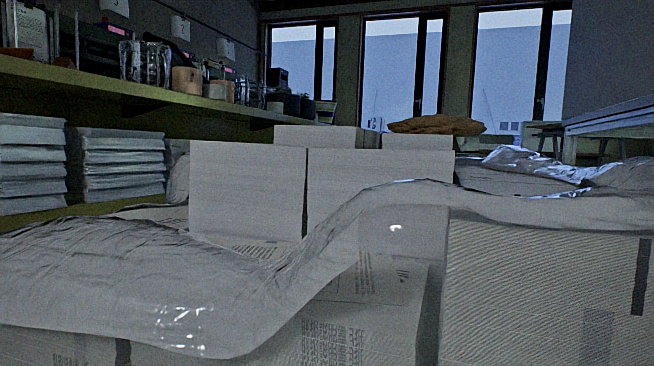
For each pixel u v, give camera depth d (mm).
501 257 240
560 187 541
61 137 1249
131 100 1667
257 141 3198
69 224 465
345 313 302
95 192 1390
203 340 296
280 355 300
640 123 959
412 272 410
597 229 221
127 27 3579
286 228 516
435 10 4976
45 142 1199
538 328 238
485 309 247
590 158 4465
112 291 325
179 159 881
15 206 1133
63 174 1262
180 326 300
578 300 229
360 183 478
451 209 294
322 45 5641
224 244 489
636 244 217
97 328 310
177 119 2276
